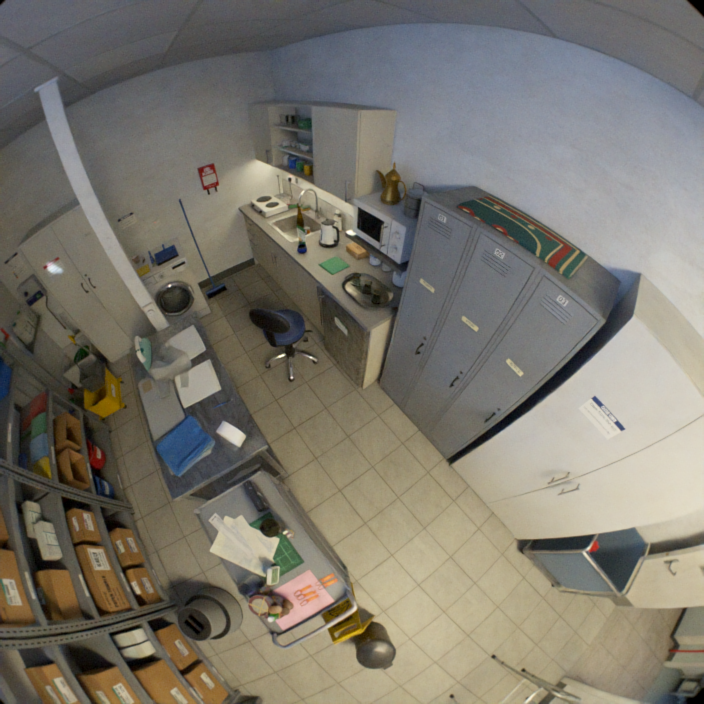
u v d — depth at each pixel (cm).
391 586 155.7
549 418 102.6
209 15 48.3
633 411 64.3
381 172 146.8
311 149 187.5
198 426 134.7
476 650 115.7
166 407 141.1
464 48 72.9
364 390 252.8
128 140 156.5
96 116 118.4
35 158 100.0
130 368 258.9
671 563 58.4
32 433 113.9
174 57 101.9
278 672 108.8
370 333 187.4
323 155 164.4
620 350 63.4
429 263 127.3
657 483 57.2
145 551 150.5
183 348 161.5
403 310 165.1
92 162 146.3
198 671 88.1
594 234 84.8
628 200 63.3
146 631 86.0
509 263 91.2
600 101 47.5
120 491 173.6
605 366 70.6
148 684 50.0
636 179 55.3
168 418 137.2
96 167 152.4
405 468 210.9
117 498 169.4
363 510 191.2
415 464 212.8
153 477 194.3
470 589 149.5
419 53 90.5
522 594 140.0
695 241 43.8
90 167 148.0
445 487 200.6
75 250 161.1
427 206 108.9
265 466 190.9
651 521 59.7
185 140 193.3
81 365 226.0
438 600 146.6
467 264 108.7
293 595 93.9
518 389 116.3
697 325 54.3
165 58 95.8
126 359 265.7
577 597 125.8
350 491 199.9
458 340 137.4
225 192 263.3
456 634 127.3
